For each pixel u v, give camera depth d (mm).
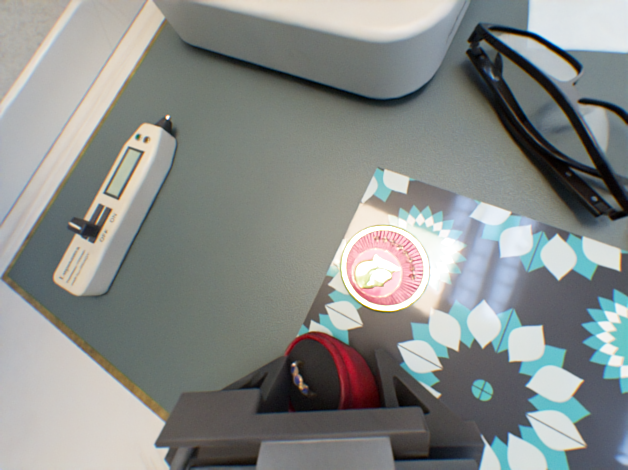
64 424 202
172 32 281
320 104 218
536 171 169
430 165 186
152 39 285
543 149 162
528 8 197
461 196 175
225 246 207
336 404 116
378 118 203
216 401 91
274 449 77
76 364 212
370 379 134
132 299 214
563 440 136
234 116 235
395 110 202
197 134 240
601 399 136
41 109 261
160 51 278
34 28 246
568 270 152
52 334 224
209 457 84
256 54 217
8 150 252
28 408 213
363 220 186
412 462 74
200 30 225
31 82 248
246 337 186
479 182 176
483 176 176
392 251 173
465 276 163
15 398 218
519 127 169
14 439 209
